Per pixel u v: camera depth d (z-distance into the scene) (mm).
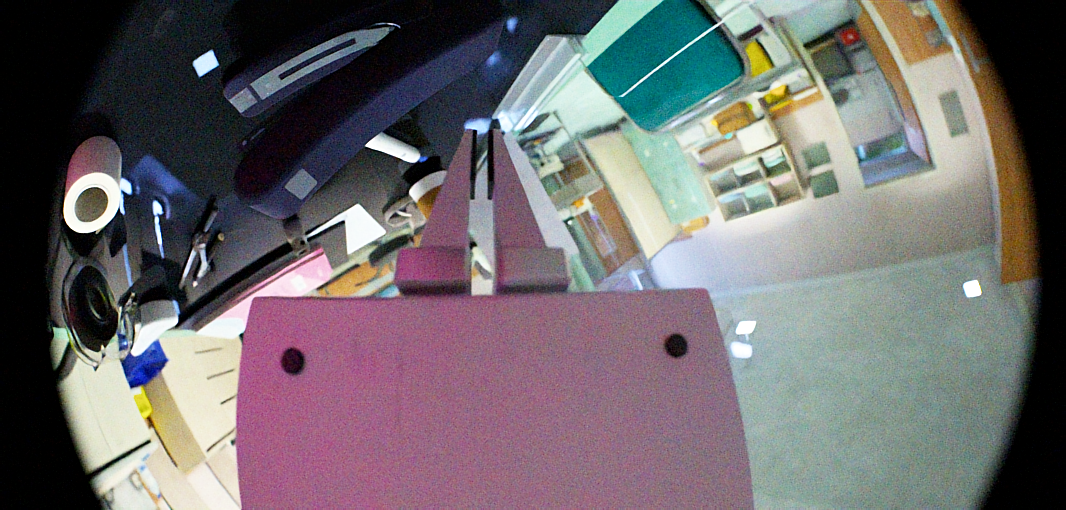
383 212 456
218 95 78
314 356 52
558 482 51
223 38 53
